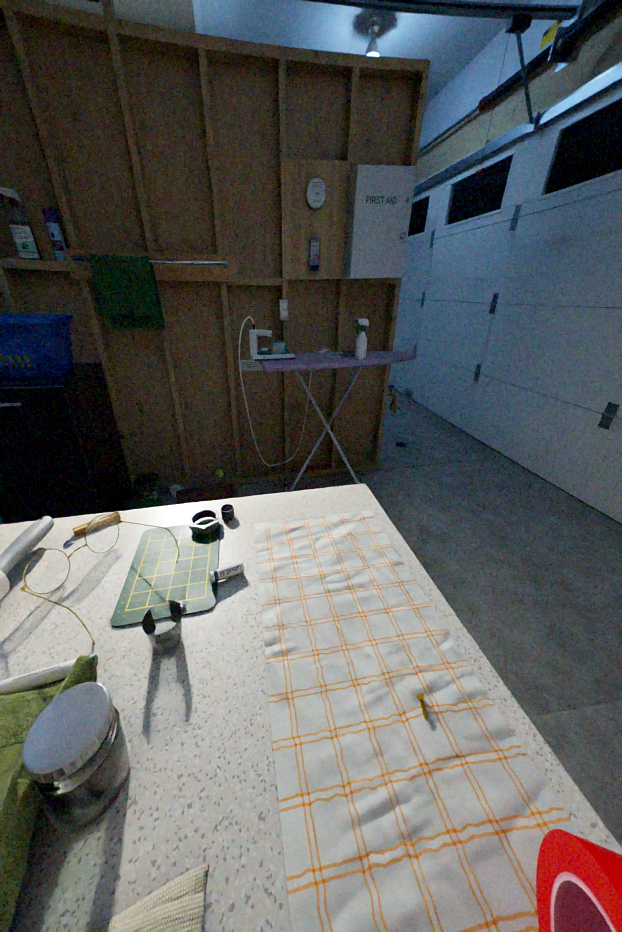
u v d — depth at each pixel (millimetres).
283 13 2598
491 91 2986
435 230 3726
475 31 2860
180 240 1960
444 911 224
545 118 2421
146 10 2595
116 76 1609
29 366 1700
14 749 285
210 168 1792
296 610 414
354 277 2003
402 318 4547
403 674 347
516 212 2710
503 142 2757
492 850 246
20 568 483
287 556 496
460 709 321
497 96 2826
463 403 3445
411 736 301
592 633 1489
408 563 485
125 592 439
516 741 301
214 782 275
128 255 1857
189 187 1874
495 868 240
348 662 358
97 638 386
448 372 3650
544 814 263
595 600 1639
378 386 2573
